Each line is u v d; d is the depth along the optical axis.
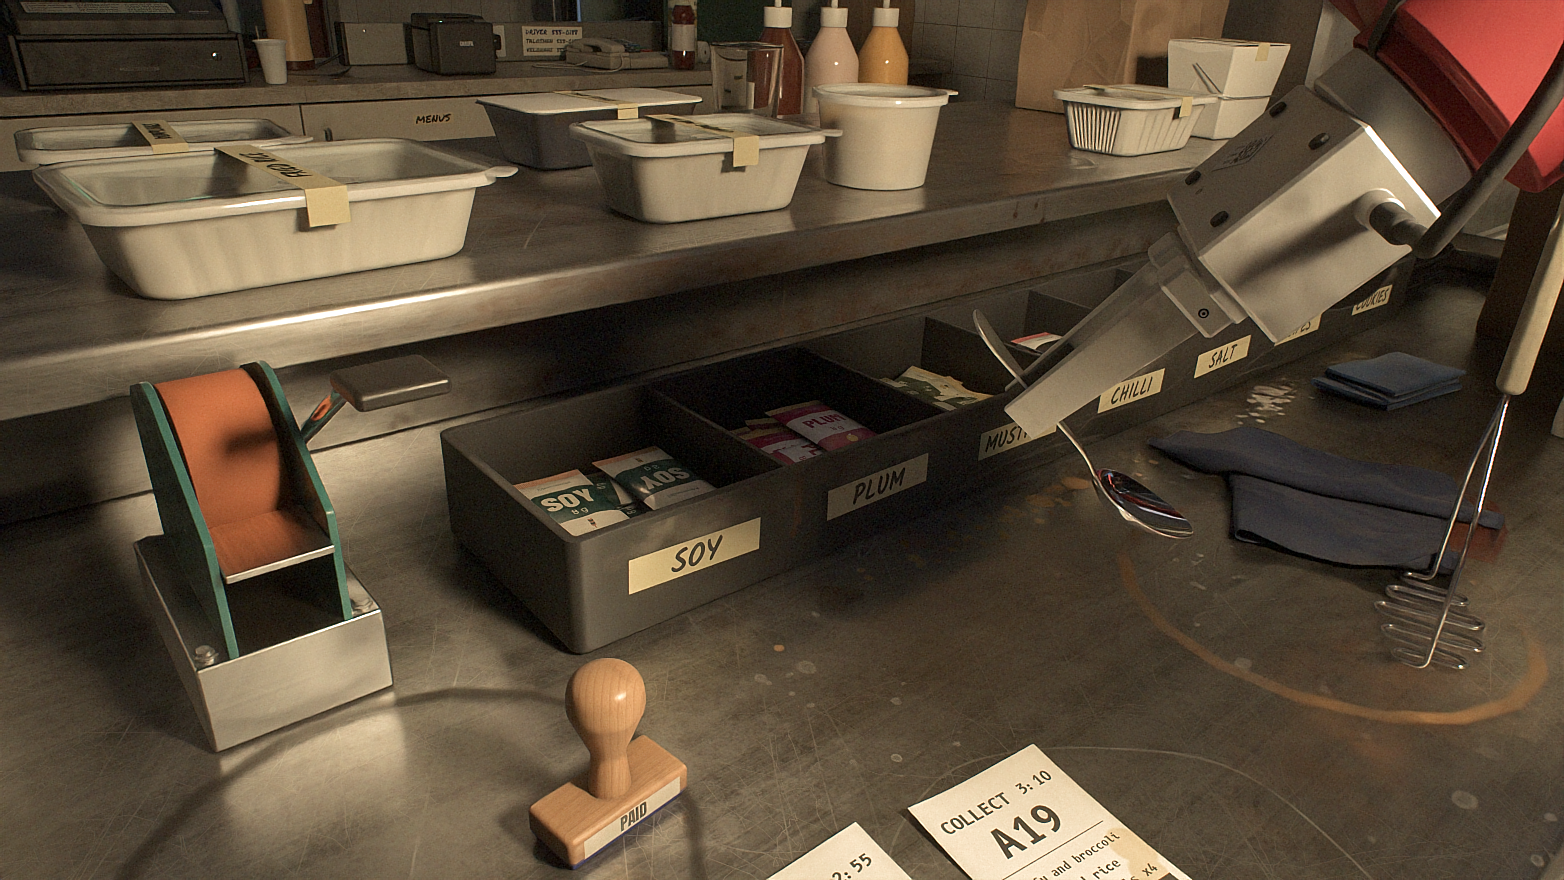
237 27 2.828
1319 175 0.313
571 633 0.519
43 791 0.430
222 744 0.452
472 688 0.500
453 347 0.770
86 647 0.518
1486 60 0.290
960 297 1.135
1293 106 0.362
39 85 1.991
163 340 0.504
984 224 0.877
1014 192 0.907
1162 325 0.368
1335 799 0.453
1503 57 0.289
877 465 0.622
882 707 0.499
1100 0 1.350
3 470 0.612
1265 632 0.568
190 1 2.195
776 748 0.470
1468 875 0.417
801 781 0.451
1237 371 0.901
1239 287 0.332
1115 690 0.517
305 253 0.577
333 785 0.439
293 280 0.582
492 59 2.558
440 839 0.415
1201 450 0.746
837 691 0.508
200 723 0.471
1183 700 0.511
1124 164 1.060
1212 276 0.344
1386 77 0.317
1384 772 0.469
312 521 0.464
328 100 2.278
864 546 0.637
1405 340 1.050
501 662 0.520
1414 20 0.300
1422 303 1.176
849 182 0.891
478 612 0.558
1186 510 0.695
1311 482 0.711
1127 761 0.470
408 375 0.404
